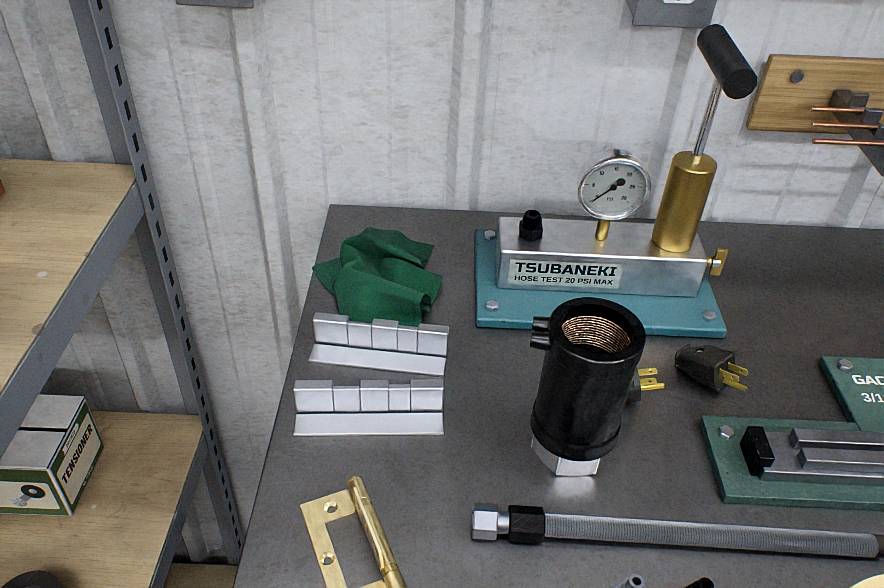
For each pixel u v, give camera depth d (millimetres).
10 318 648
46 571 902
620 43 761
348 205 872
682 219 700
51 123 822
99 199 788
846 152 837
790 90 761
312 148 853
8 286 679
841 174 856
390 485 583
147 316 1032
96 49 759
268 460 597
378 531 538
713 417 634
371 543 527
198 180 883
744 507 580
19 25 751
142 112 830
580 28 755
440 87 800
